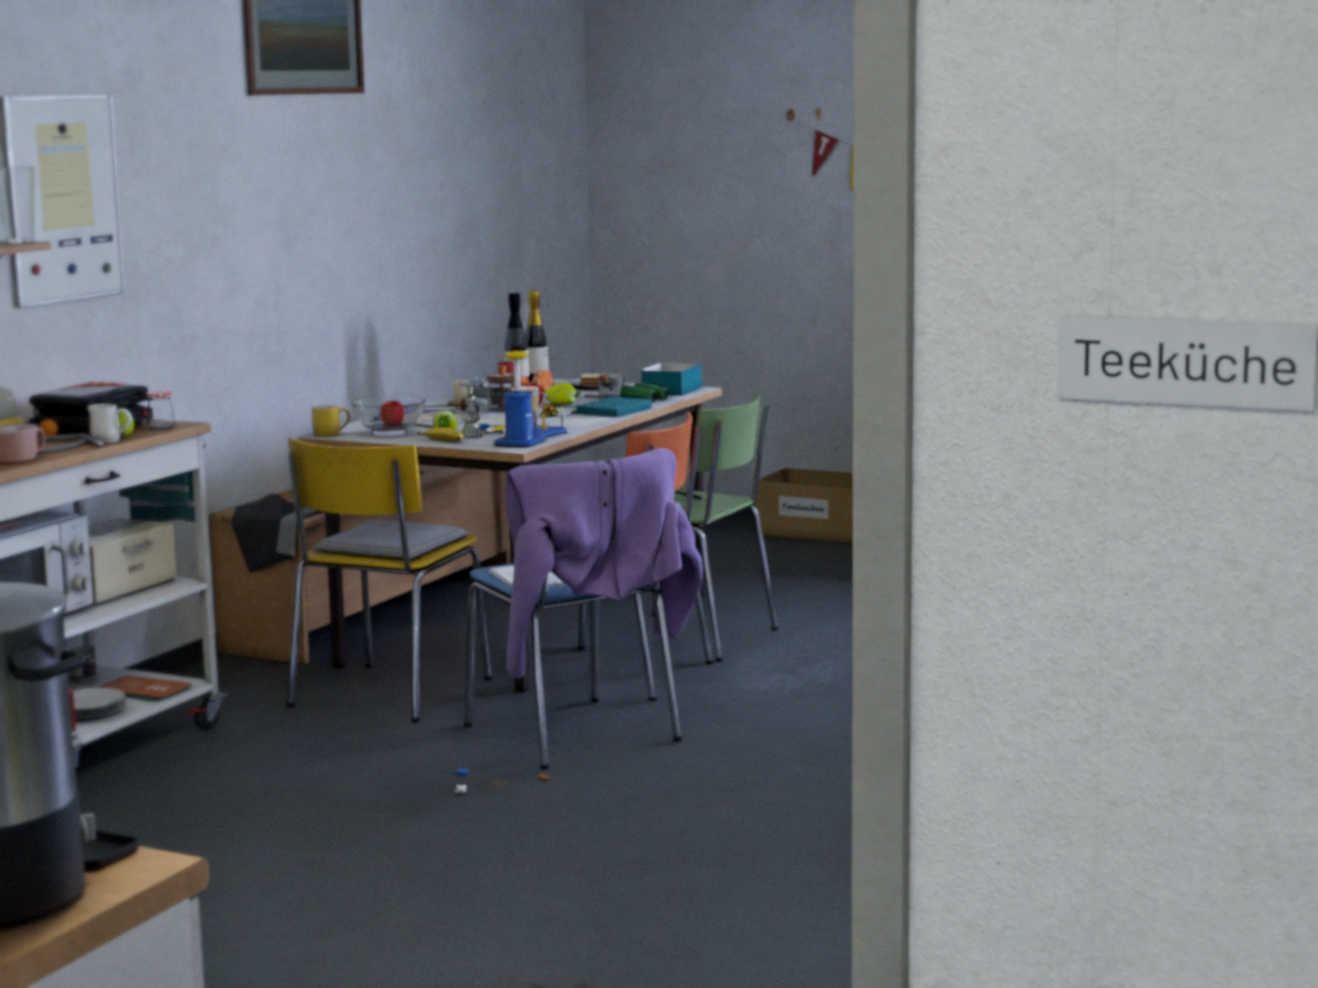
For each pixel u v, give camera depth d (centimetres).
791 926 446.7
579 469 542.8
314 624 659.3
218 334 661.6
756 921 449.7
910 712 134.1
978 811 133.2
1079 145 122.7
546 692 621.8
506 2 807.8
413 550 599.9
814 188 834.3
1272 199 118.4
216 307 659.7
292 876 479.7
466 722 588.9
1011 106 124.0
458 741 576.6
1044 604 128.8
